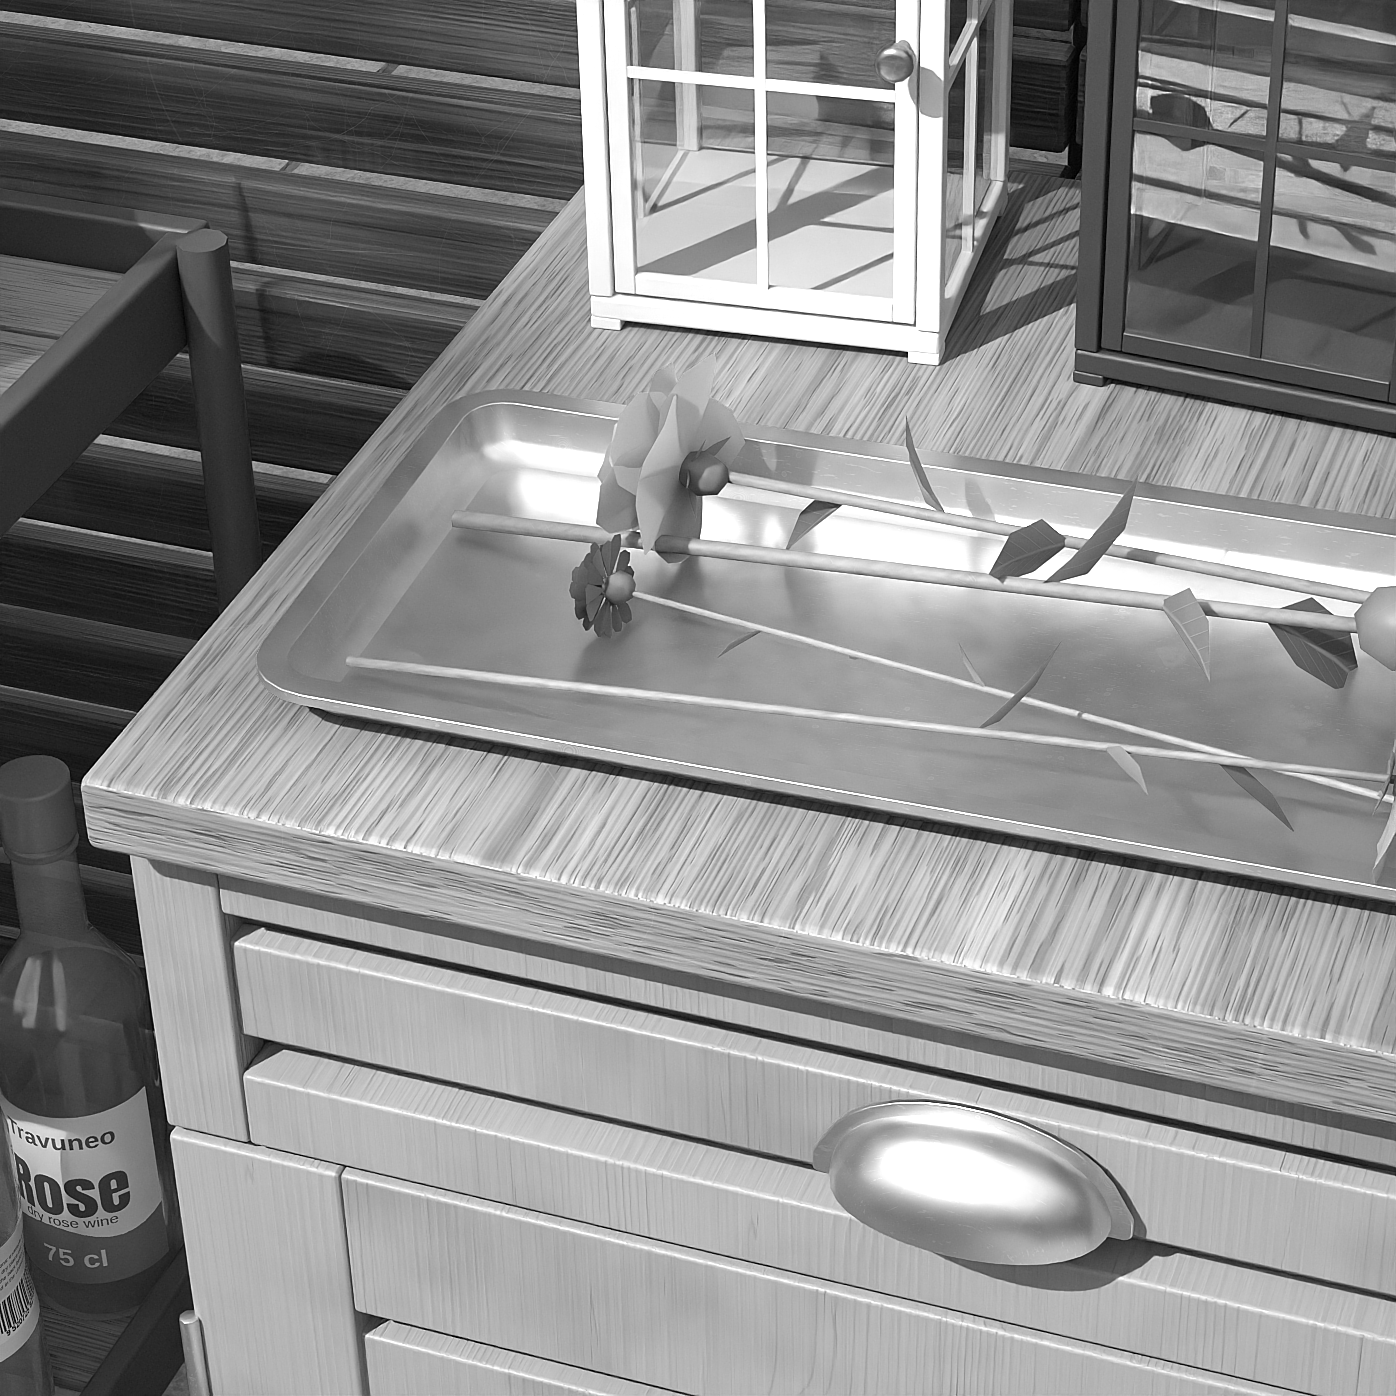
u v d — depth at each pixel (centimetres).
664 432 117.8
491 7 158.9
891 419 130.1
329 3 161.7
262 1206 124.3
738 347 134.7
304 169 342.5
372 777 112.7
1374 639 111.4
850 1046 110.6
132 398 150.5
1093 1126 109.8
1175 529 121.5
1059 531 122.7
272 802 111.7
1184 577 120.8
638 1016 114.6
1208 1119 107.2
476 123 162.7
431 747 114.0
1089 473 126.7
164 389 177.5
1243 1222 109.5
